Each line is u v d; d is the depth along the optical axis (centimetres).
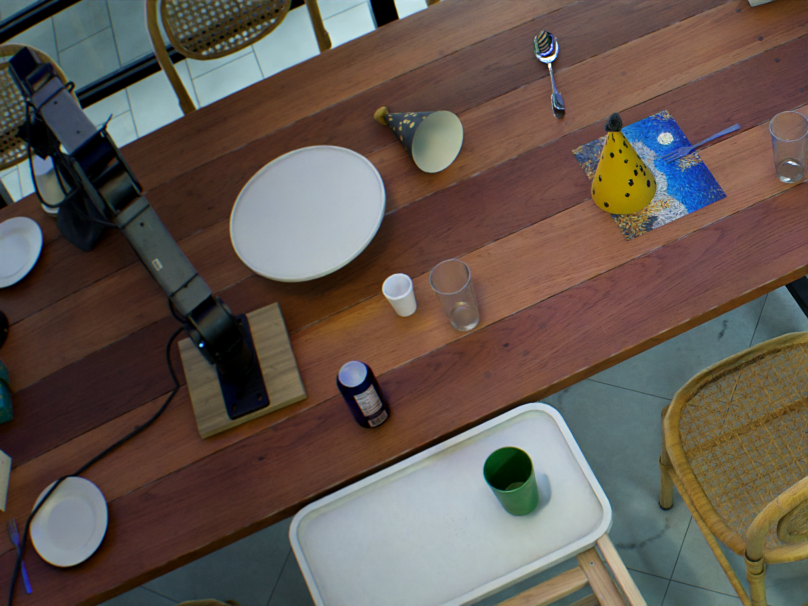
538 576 270.6
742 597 245.8
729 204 230.8
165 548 192.4
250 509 197.0
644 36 253.8
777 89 245.8
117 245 226.5
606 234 227.3
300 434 204.9
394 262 224.1
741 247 225.7
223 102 246.1
